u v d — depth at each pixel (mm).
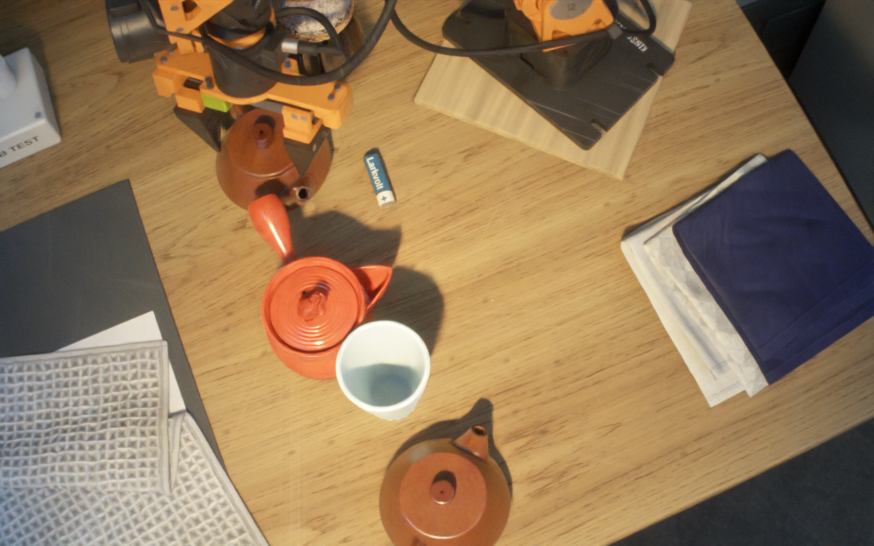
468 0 1011
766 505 1731
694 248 904
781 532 1715
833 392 882
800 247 908
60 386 897
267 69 704
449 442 846
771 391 884
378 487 868
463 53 871
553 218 943
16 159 974
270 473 874
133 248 942
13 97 952
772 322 887
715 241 911
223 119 986
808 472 1747
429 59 1001
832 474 1744
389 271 854
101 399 891
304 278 841
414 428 884
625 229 938
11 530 855
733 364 882
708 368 874
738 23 1007
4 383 899
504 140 970
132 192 961
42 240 947
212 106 851
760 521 1723
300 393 896
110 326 918
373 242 940
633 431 877
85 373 900
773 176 935
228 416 891
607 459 870
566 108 958
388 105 985
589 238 936
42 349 912
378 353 855
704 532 1720
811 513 1723
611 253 930
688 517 1730
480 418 885
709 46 998
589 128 951
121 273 934
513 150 966
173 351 908
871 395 880
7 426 885
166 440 867
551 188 953
